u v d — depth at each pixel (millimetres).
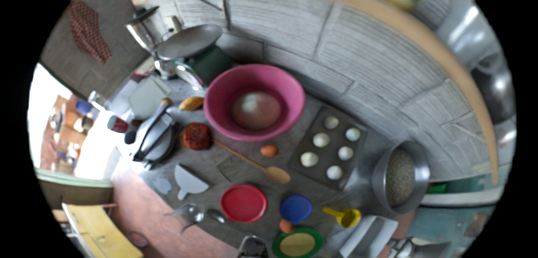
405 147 395
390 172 364
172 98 503
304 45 352
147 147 373
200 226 318
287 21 299
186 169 384
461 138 194
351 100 446
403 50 196
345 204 377
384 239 259
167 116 424
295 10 256
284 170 421
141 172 366
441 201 606
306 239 310
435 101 222
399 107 339
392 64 245
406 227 868
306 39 329
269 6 271
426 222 653
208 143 415
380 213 353
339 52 311
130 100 481
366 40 236
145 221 806
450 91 162
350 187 403
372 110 423
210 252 783
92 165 899
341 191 378
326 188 401
